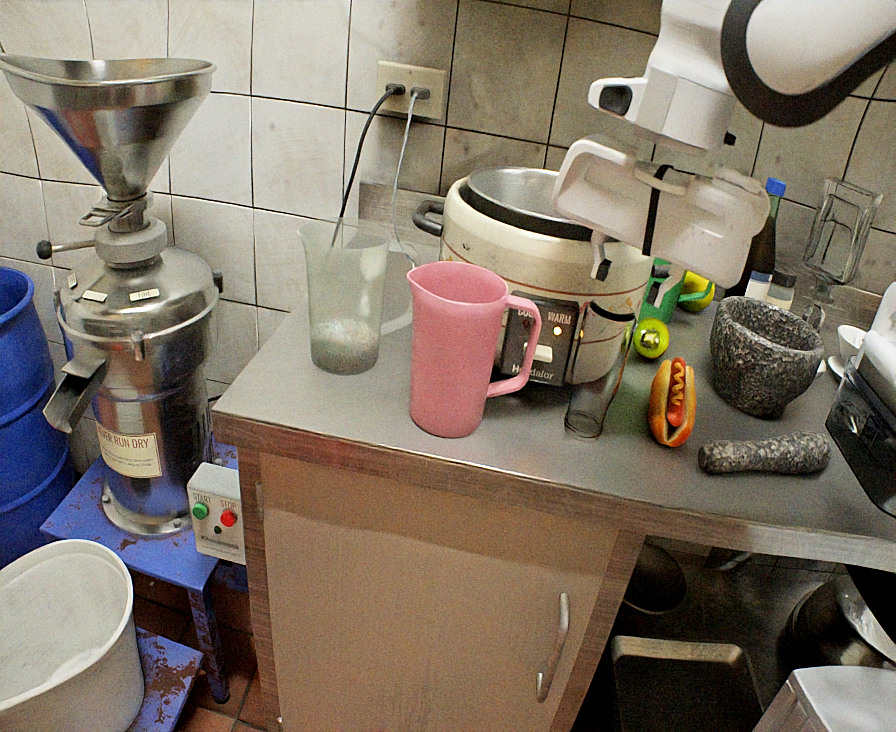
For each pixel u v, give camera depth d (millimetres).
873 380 660
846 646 1035
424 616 722
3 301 1298
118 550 986
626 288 678
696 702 1049
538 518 631
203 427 1065
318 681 814
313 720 865
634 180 530
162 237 911
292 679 822
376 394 675
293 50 1025
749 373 719
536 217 649
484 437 635
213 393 1378
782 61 329
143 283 876
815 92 329
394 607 722
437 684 778
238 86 1064
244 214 1173
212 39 1029
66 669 948
